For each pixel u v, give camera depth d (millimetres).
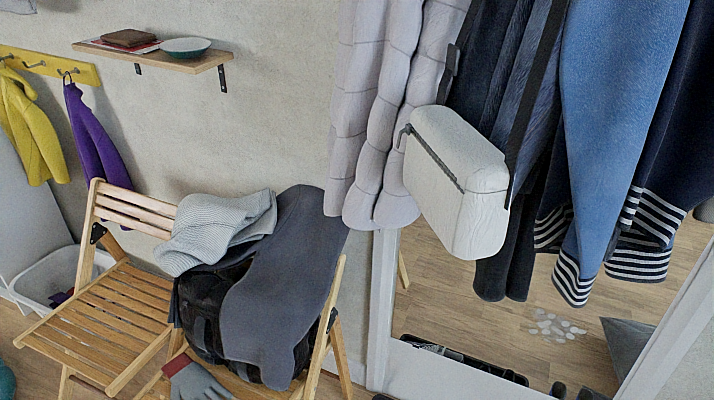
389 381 1653
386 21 768
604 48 603
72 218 2015
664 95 601
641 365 1148
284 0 1041
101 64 1409
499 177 589
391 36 757
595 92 619
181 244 1176
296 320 1071
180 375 1223
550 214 725
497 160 603
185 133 1416
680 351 1070
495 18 698
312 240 1219
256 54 1150
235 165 1398
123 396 1665
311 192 1276
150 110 1427
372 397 1689
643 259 779
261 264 1198
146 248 1885
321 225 1237
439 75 759
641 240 757
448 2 721
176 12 1185
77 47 1192
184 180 1541
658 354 1105
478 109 769
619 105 600
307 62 1101
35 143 1656
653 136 616
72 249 1975
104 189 1444
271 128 1259
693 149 647
